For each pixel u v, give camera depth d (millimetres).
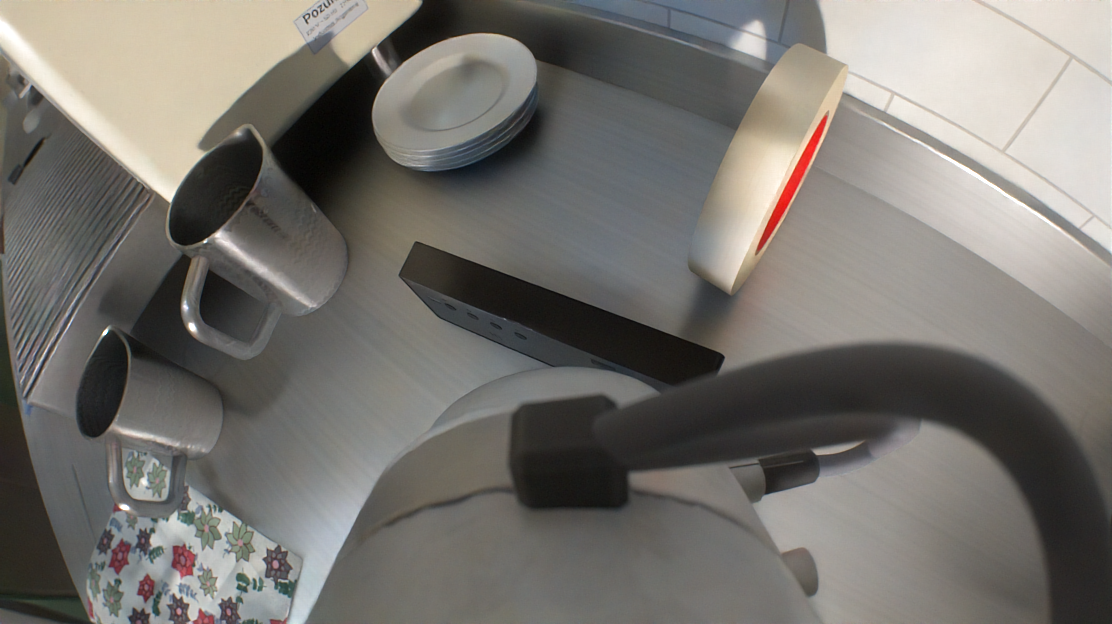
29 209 298
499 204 312
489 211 311
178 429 231
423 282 225
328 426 263
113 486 182
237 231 210
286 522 240
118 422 188
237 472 257
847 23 204
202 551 235
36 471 279
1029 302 227
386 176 340
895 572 185
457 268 224
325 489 247
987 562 174
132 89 194
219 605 219
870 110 233
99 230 242
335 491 245
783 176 160
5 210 325
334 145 367
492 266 292
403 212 322
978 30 155
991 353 220
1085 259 181
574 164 317
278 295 265
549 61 364
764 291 261
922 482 201
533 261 290
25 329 222
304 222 255
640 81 327
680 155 309
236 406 277
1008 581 165
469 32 386
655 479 55
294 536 236
